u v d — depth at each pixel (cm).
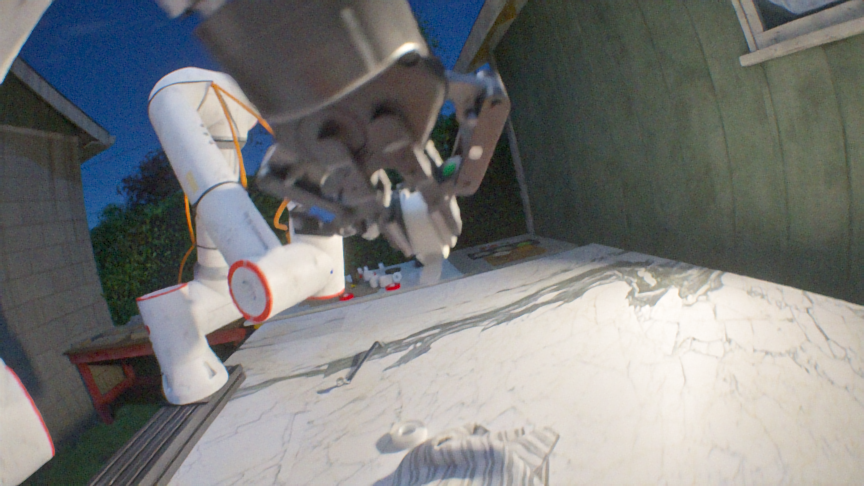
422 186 16.6
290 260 40.3
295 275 39.9
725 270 81.2
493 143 14.5
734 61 57.7
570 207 185.0
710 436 23.9
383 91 12.4
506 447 29.7
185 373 50.4
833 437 12.3
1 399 12.0
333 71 9.2
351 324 95.1
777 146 52.9
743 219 70.8
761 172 60.6
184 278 243.4
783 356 27.6
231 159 57.9
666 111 92.8
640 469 24.7
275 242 40.6
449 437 33.7
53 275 169.0
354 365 67.6
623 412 34.2
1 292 110.3
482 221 258.9
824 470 10.4
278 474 35.9
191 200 39.0
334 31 8.4
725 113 67.9
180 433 40.0
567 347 54.7
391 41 9.7
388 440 41.3
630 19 91.7
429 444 31.0
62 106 169.1
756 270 67.9
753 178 64.0
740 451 19.7
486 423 40.8
